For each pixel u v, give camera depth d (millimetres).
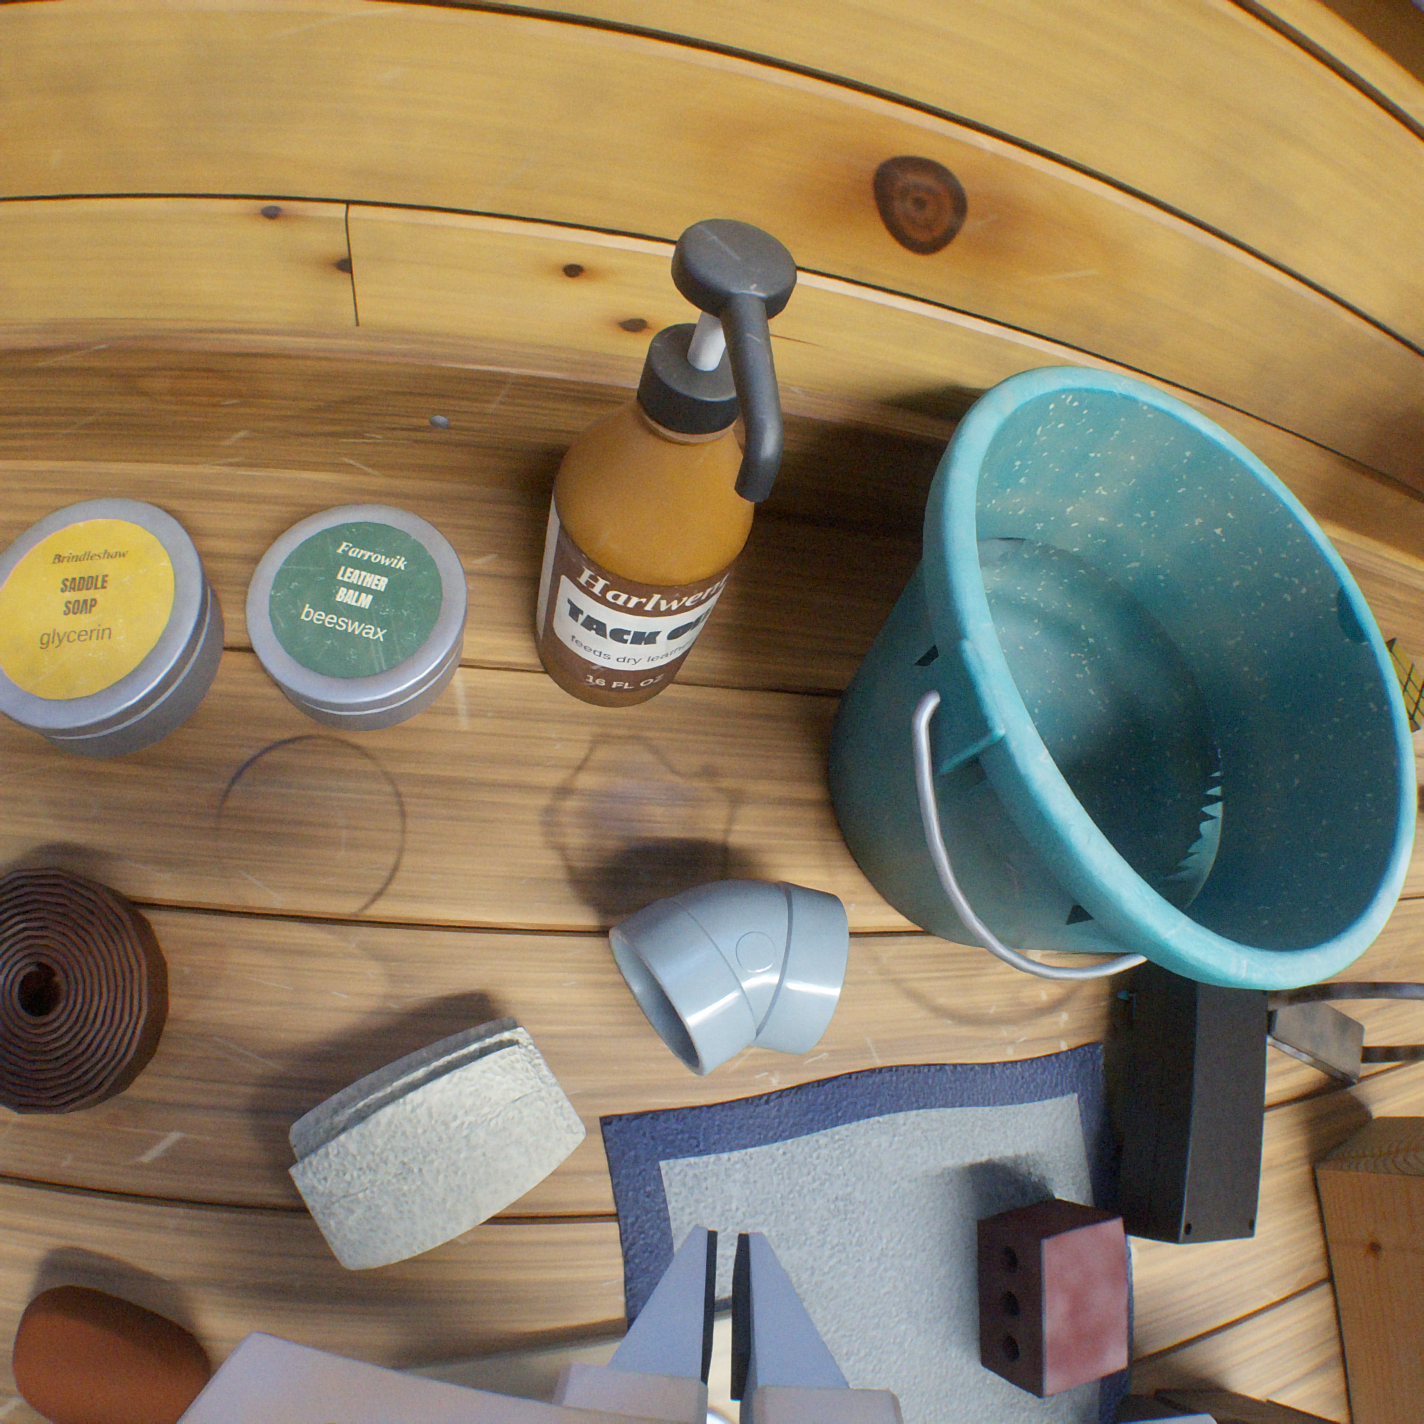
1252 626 346
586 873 358
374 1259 249
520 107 239
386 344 322
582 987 340
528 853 354
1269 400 369
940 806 289
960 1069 368
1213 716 373
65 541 296
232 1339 249
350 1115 267
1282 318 315
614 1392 84
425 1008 319
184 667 304
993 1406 311
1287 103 216
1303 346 330
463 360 329
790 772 401
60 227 248
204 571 317
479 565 396
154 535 310
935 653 257
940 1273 330
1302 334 323
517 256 302
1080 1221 312
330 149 244
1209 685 373
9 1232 236
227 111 221
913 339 351
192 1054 285
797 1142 337
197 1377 222
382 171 256
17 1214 239
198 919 305
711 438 243
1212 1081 343
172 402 327
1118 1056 394
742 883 321
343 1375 69
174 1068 281
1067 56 216
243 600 357
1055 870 224
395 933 327
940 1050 370
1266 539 323
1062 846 214
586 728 381
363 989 315
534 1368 269
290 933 314
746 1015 291
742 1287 120
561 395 352
